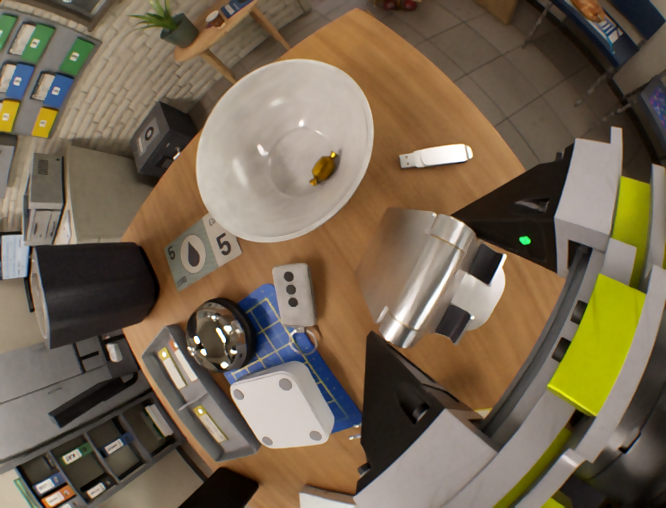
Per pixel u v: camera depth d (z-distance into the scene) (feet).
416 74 0.669
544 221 0.220
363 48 0.703
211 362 0.744
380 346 0.354
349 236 0.762
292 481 0.901
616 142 0.179
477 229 0.360
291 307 0.765
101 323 0.721
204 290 0.922
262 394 0.749
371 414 0.272
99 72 2.279
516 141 3.133
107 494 2.271
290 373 0.724
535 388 0.169
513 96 3.045
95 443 3.444
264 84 0.622
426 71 0.659
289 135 0.763
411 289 0.347
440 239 0.332
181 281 0.951
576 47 2.372
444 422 0.187
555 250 0.241
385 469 0.196
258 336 0.859
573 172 0.200
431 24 3.248
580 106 2.640
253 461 0.948
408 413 0.237
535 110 2.959
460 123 0.650
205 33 2.615
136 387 4.647
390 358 0.318
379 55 0.692
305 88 0.638
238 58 4.180
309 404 0.714
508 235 0.302
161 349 1.019
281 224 0.689
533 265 0.622
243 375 0.894
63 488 1.409
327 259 0.784
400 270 0.398
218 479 0.910
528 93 2.952
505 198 0.301
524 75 2.917
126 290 0.801
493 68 3.073
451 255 0.326
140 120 3.904
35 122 1.783
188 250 0.928
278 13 3.571
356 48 0.709
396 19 3.403
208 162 0.664
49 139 2.341
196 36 2.637
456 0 3.012
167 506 3.783
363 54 0.705
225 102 0.615
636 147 2.252
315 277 0.798
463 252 0.338
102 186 3.397
